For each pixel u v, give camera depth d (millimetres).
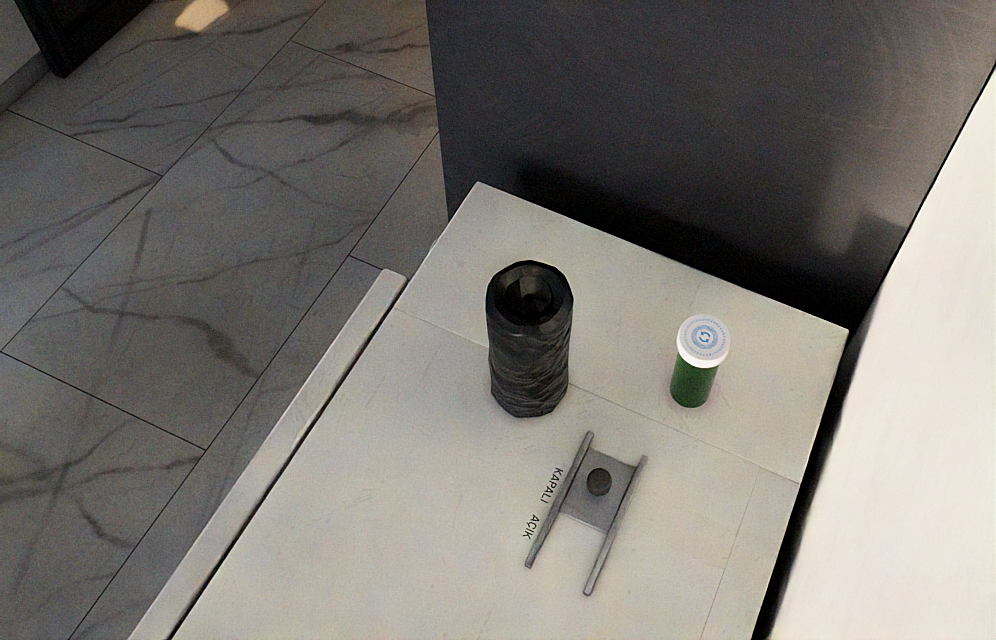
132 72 3094
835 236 1026
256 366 2537
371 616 827
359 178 2919
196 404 2464
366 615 827
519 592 848
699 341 890
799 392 982
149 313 2602
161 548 2253
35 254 2681
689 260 1162
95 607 2168
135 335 2562
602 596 851
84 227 2744
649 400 964
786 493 920
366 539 864
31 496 2299
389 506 883
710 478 922
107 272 2665
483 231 1066
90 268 2668
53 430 2396
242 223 2793
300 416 929
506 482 904
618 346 996
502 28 999
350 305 2664
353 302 2670
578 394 962
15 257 2670
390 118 3065
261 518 868
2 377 2465
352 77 3154
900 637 410
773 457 939
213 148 2942
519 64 1028
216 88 3082
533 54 1008
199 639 806
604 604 847
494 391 933
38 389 2454
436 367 967
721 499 911
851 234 1013
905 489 515
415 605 835
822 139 932
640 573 865
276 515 870
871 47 831
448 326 994
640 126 1023
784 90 906
